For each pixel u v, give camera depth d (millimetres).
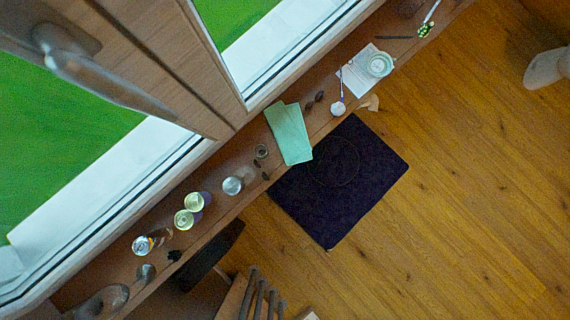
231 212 759
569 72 1433
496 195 1712
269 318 1353
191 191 764
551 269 1677
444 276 1675
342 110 741
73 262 605
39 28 144
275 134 764
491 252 1685
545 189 1714
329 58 792
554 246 1687
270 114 775
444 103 1758
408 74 1774
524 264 1679
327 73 789
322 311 1661
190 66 293
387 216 1704
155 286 744
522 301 1663
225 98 445
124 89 172
